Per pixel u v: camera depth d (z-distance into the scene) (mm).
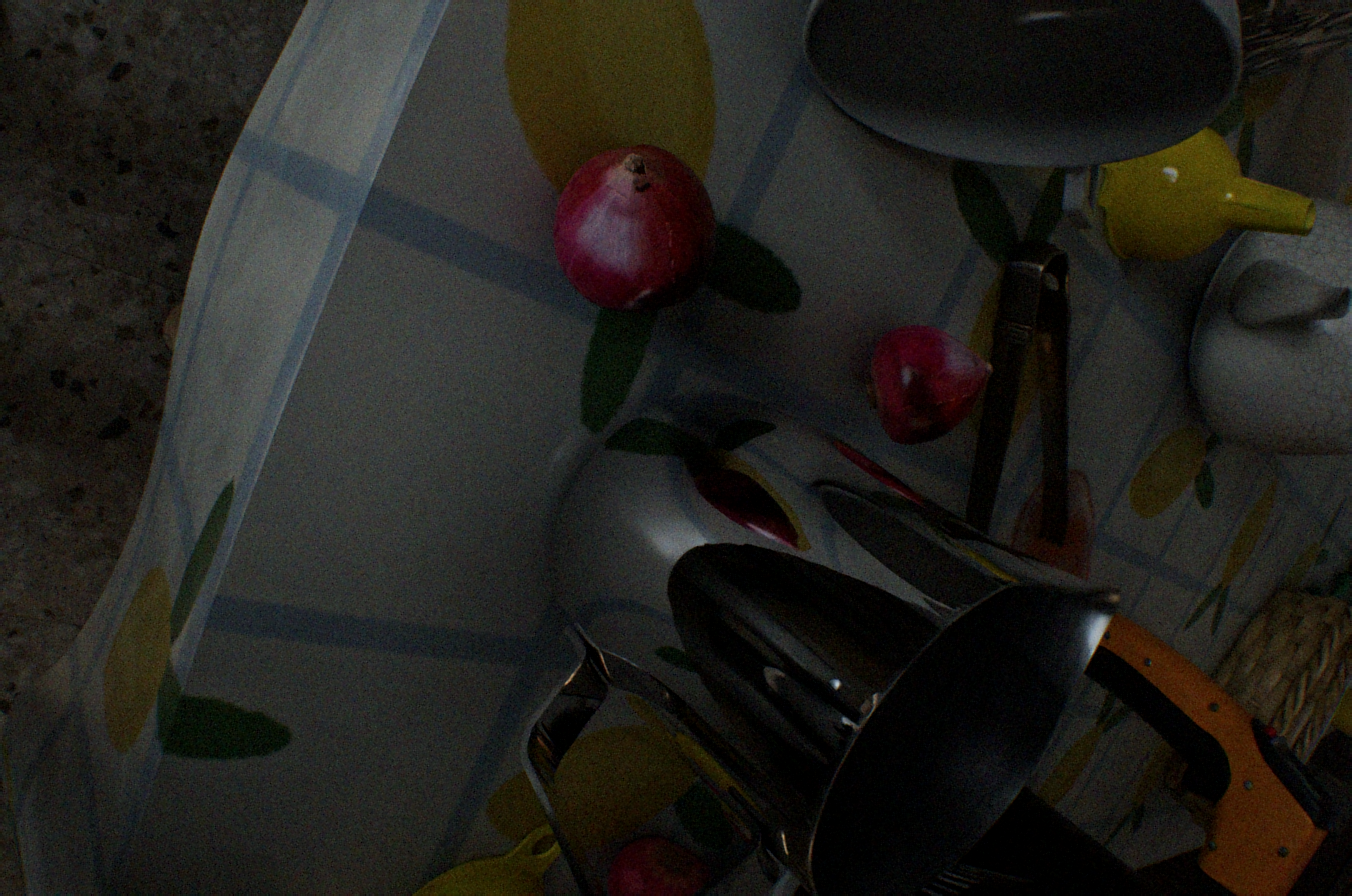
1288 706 576
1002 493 349
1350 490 690
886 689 140
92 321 788
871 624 148
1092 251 320
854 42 220
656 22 192
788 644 156
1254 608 637
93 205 752
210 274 252
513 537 224
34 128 702
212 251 255
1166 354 386
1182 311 380
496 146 183
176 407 263
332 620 205
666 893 274
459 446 206
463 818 253
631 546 193
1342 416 337
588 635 209
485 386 203
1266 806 352
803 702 149
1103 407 370
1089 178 229
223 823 209
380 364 187
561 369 213
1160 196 296
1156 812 709
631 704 203
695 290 190
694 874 285
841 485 180
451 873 257
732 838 337
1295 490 587
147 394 841
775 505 178
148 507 276
